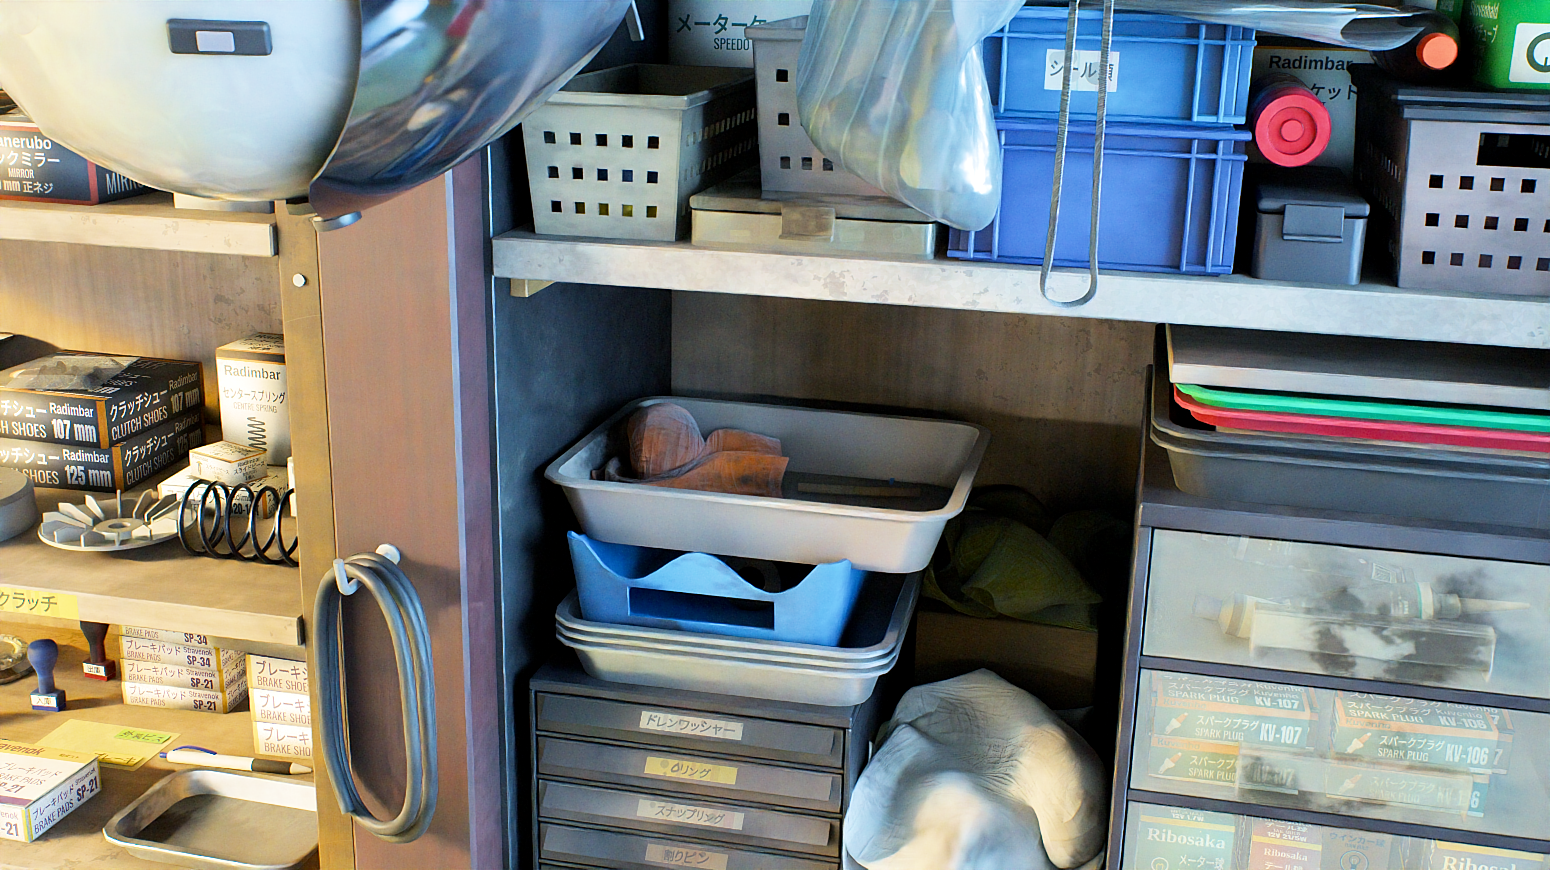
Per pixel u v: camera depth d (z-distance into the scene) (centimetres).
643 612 116.3
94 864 123.5
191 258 150.4
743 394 142.1
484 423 103.9
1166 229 93.3
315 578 110.3
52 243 153.1
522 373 108.0
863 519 105.2
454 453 100.6
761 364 141.0
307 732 139.2
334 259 98.7
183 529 119.1
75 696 150.5
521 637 112.1
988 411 137.7
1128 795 99.6
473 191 99.1
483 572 105.9
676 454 117.5
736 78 121.2
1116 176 93.1
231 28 64.7
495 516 106.4
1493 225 111.6
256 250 103.9
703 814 109.8
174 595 114.6
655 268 98.8
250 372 135.2
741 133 114.3
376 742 107.9
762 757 108.1
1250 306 91.7
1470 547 90.7
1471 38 93.7
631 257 98.9
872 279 96.0
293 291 104.6
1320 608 99.8
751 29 98.0
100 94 67.9
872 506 112.5
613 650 107.6
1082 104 92.4
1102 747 144.0
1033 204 94.6
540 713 110.9
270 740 140.1
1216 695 98.8
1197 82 90.0
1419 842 103.9
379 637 105.5
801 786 107.4
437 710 106.1
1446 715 96.9
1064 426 136.6
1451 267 90.7
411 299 98.3
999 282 94.4
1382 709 97.5
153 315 152.9
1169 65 90.8
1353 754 97.0
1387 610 99.4
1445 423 91.8
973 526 122.9
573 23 73.8
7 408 134.7
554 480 109.0
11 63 69.2
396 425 100.9
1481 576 110.7
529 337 108.7
